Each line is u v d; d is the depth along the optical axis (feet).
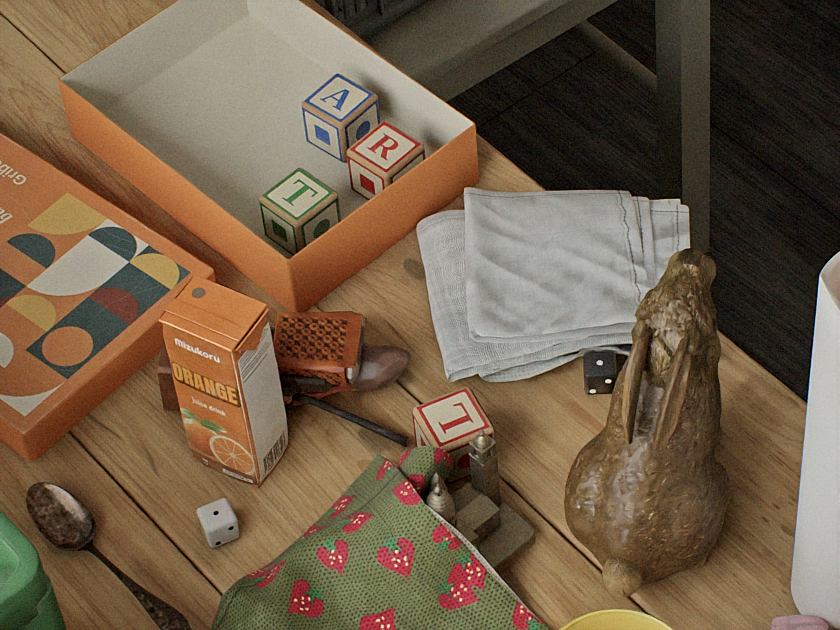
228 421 4.078
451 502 3.923
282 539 4.134
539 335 4.329
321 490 4.195
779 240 7.703
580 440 4.226
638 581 3.921
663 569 3.941
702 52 7.013
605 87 8.205
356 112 4.618
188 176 4.695
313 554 3.954
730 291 7.580
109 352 4.331
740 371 4.300
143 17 5.016
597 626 3.603
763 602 3.983
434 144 4.693
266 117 4.786
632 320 4.315
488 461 3.994
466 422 4.128
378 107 4.666
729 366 4.309
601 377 4.246
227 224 4.448
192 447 4.218
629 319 4.316
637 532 3.876
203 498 4.202
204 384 4.028
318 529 4.045
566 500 3.966
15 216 4.565
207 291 3.994
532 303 4.380
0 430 4.282
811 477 3.676
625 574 3.909
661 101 7.196
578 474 3.942
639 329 3.836
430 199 4.556
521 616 3.975
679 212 4.540
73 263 4.477
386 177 4.507
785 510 4.099
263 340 3.997
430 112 4.629
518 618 3.973
